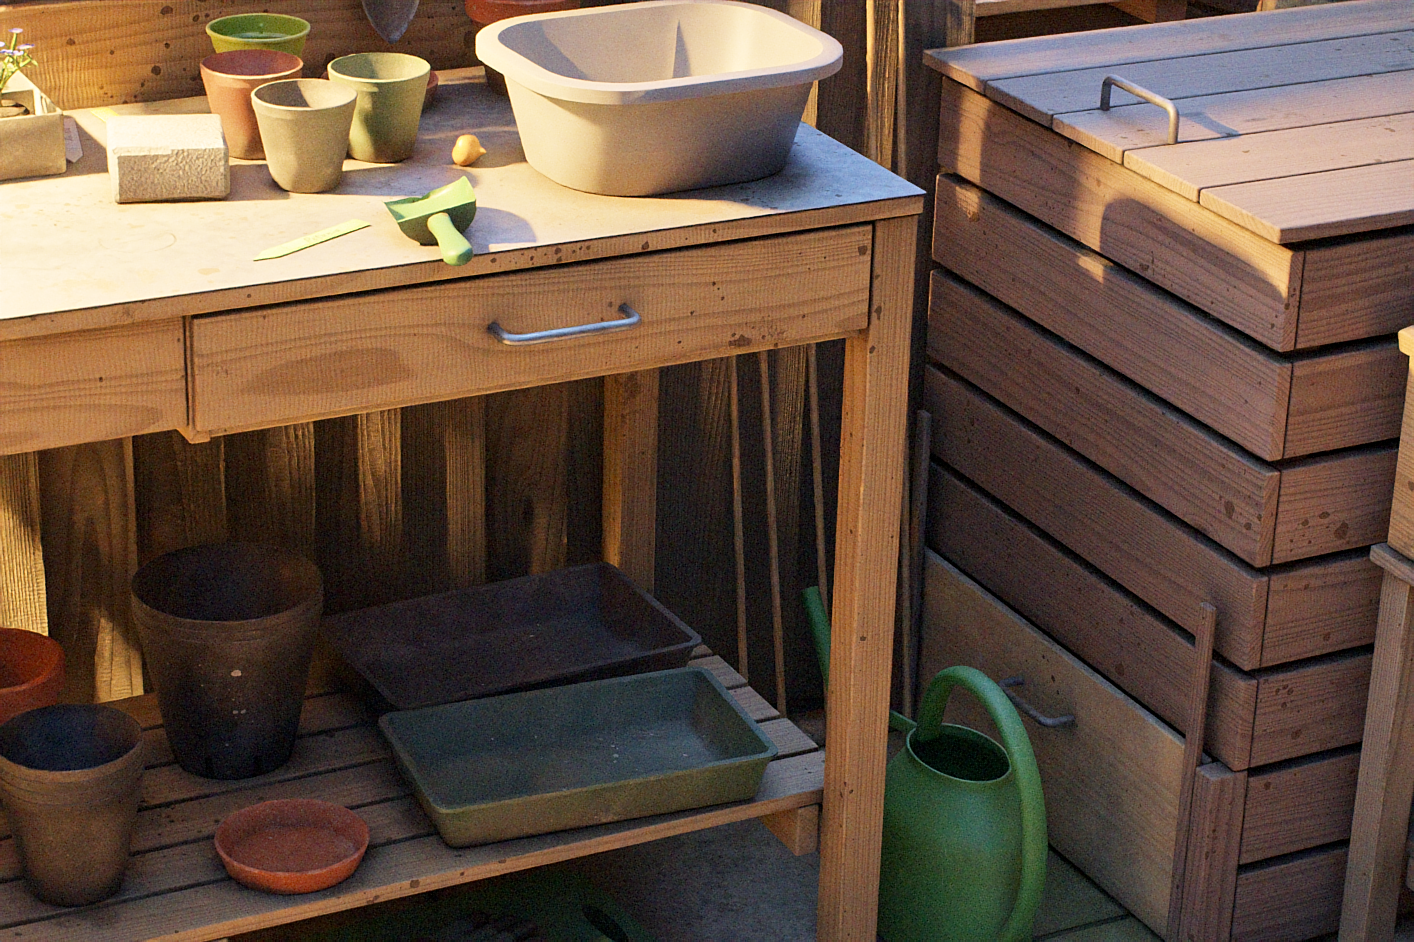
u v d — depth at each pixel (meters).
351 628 3.284
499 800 2.937
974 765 3.328
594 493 3.475
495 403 3.378
